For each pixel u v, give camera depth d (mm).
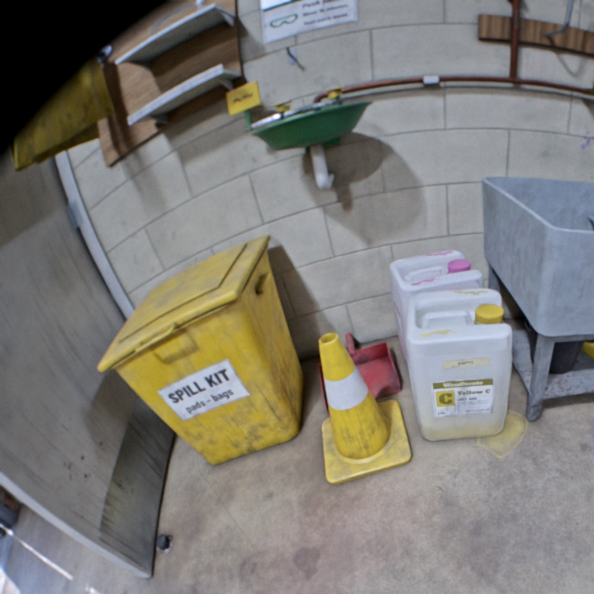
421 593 901
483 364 853
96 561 884
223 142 441
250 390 861
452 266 965
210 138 404
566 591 909
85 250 417
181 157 403
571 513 1008
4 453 279
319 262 966
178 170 437
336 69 371
